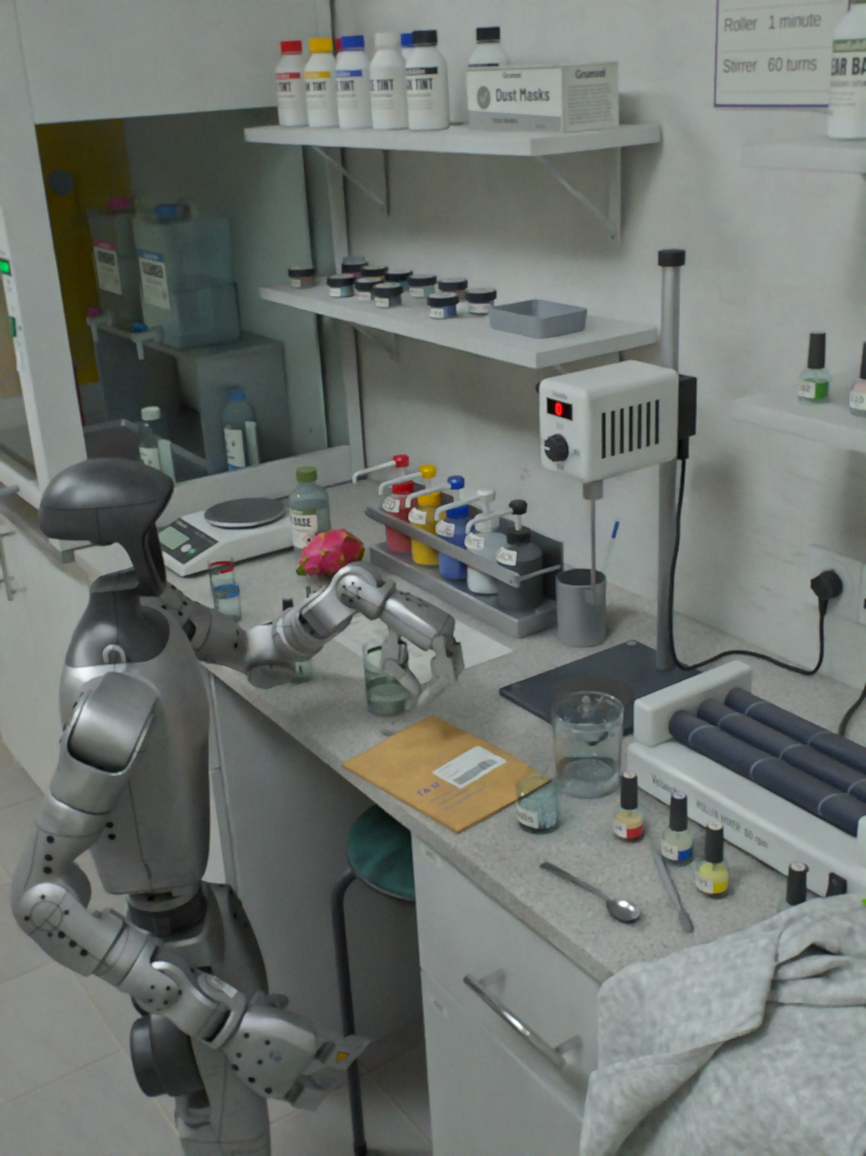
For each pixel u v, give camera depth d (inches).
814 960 44.56
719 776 54.66
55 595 100.89
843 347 61.95
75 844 49.65
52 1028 97.11
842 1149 38.71
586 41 71.13
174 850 54.91
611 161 70.98
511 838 55.02
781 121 61.62
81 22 81.46
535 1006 53.20
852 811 49.32
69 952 50.18
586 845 54.26
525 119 66.92
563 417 59.09
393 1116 87.39
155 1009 51.33
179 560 85.22
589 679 67.50
